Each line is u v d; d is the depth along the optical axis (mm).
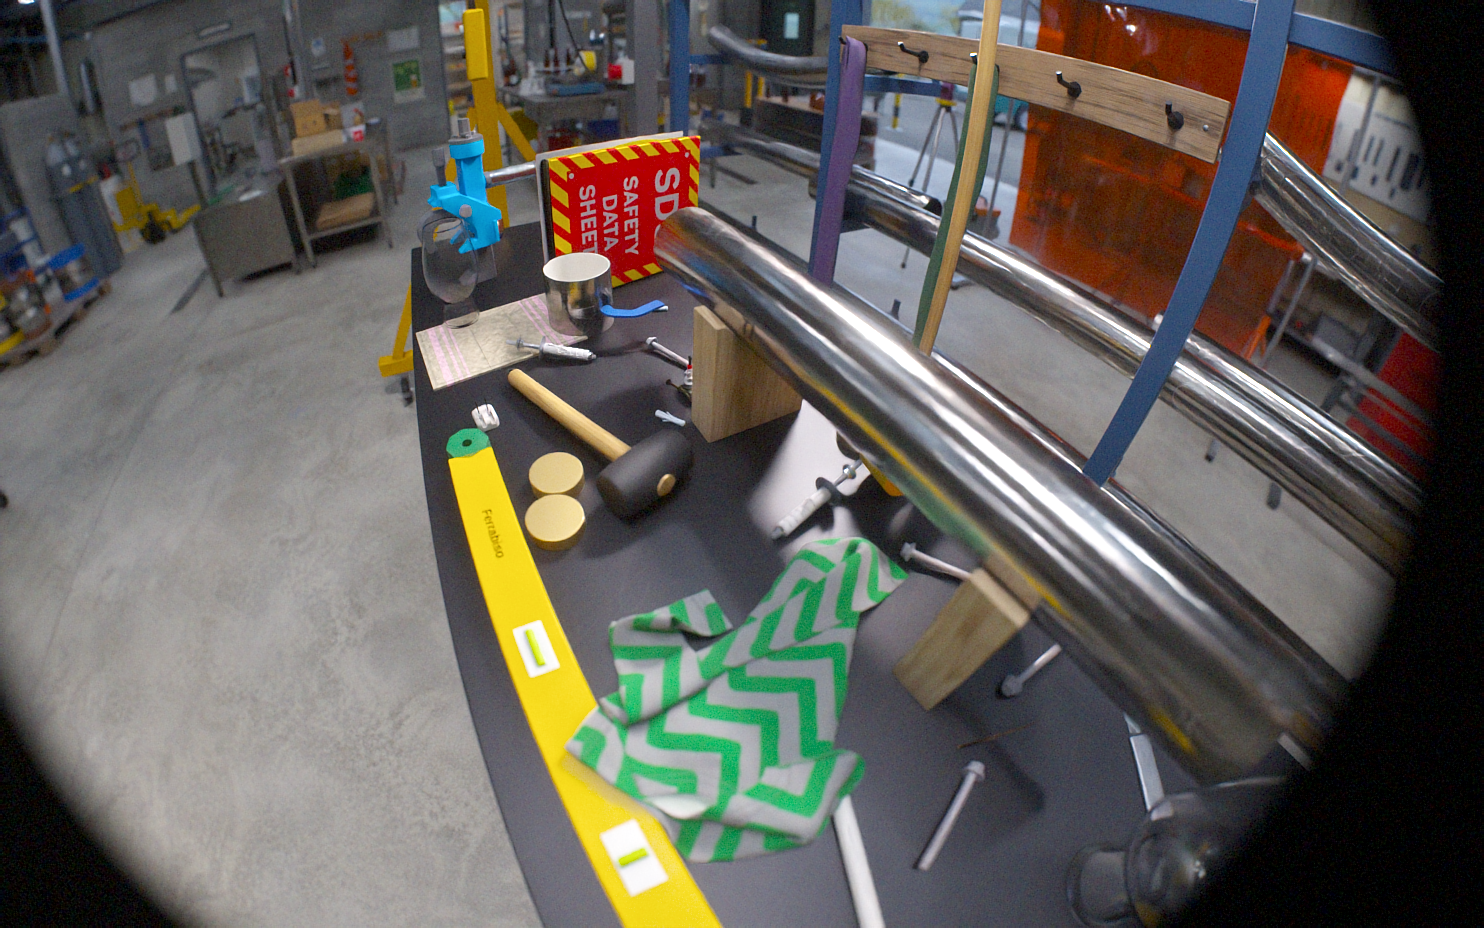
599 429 578
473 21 848
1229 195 419
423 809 712
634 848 234
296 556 1220
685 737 310
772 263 520
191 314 2510
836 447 601
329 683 917
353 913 485
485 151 1578
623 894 206
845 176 1066
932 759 286
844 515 513
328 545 1275
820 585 420
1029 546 252
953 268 709
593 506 528
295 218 3091
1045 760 261
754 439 616
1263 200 434
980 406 325
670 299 912
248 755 701
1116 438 655
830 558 457
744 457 591
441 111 6364
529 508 501
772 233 3354
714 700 342
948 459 312
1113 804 211
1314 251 375
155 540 1137
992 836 222
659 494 510
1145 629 180
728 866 235
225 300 2663
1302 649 396
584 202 819
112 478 1311
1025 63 640
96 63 3431
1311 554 924
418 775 776
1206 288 479
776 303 477
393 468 1574
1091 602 210
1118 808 207
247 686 846
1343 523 314
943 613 296
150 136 4317
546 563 464
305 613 1068
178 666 822
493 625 401
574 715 319
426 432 615
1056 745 269
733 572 459
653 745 310
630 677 361
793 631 389
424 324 842
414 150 6332
